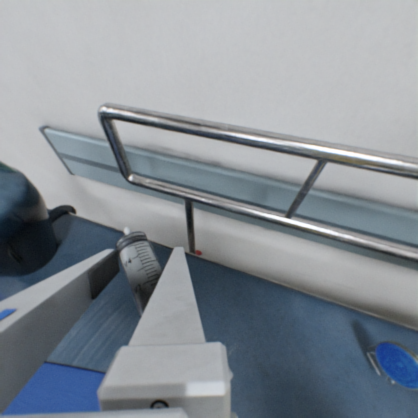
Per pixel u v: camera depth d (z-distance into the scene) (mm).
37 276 342
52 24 292
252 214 300
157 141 394
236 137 212
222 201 310
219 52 248
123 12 251
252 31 223
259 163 352
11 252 264
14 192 254
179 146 385
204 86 285
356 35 199
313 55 221
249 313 313
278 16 207
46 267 354
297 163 327
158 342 53
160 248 396
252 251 594
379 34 193
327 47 212
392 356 245
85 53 308
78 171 547
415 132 242
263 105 278
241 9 213
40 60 345
